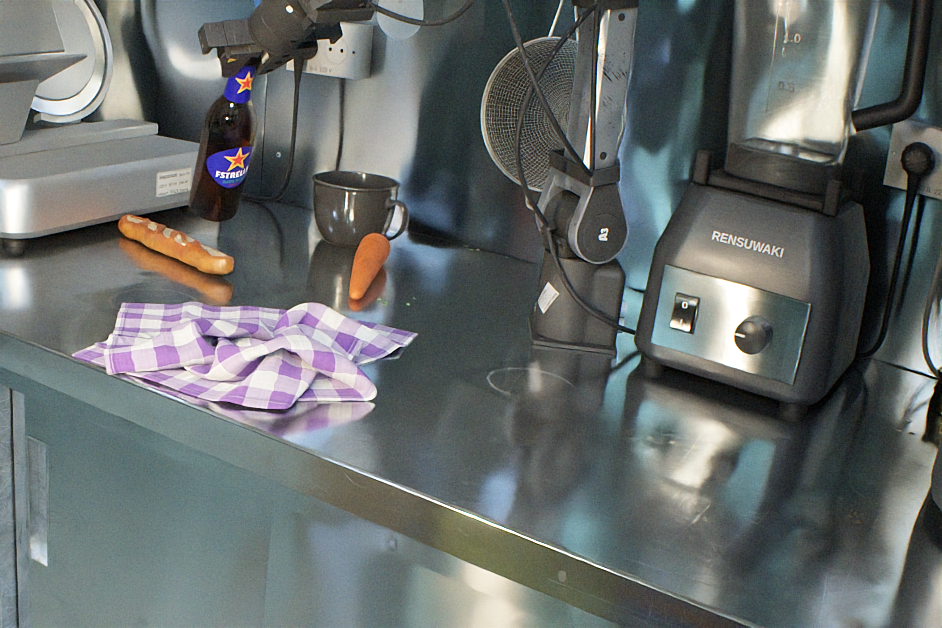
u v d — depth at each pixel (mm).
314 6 971
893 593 705
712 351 1032
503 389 1025
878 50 1066
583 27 1056
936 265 1041
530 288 1333
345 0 969
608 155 1074
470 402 993
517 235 1449
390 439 914
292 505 958
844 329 1003
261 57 1184
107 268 1332
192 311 1175
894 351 1149
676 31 1224
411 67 1483
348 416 954
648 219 1319
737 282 1001
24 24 1393
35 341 1095
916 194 1084
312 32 1121
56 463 1207
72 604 1259
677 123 1258
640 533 780
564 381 1051
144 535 1139
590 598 750
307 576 974
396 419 952
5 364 1130
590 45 1046
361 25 1493
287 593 996
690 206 1033
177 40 1747
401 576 903
